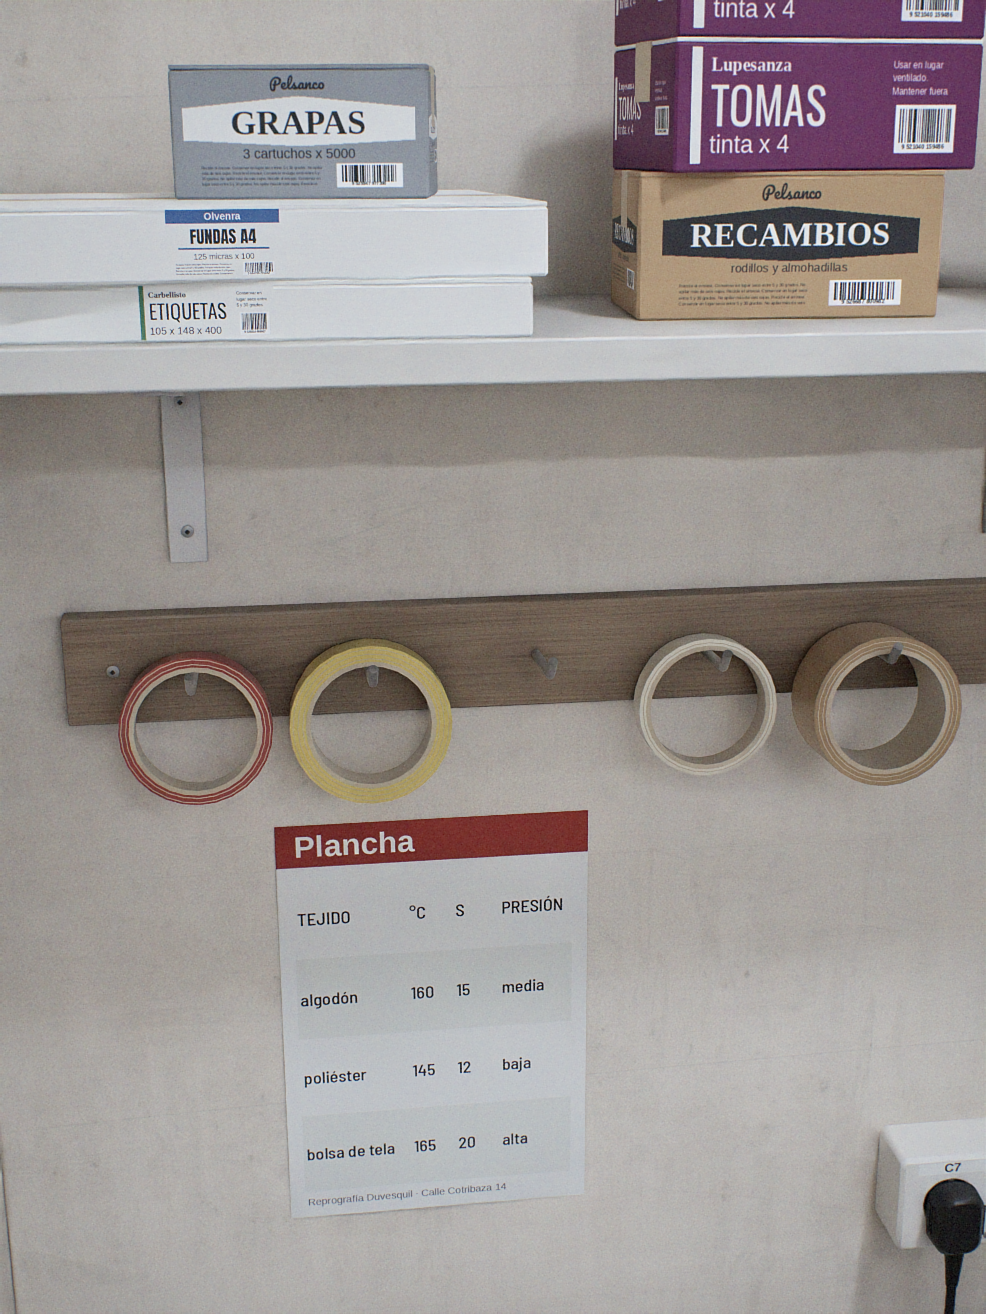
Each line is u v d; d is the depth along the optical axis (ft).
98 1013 3.812
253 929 3.805
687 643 3.617
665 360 2.771
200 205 2.641
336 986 3.865
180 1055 3.867
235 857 3.752
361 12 3.304
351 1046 3.912
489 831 3.809
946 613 3.748
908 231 2.967
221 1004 3.845
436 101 3.368
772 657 3.723
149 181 3.339
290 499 3.549
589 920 3.907
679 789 3.846
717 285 2.972
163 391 2.684
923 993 4.076
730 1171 4.143
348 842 3.773
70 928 3.747
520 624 3.627
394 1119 3.979
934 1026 4.105
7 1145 3.872
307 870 3.778
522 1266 4.140
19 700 3.591
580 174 3.443
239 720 3.666
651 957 3.954
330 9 3.296
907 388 3.656
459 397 3.536
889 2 2.898
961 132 2.992
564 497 3.624
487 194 3.082
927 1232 4.059
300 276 2.688
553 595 3.660
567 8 3.352
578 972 3.936
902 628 3.744
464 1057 3.958
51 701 3.601
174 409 3.447
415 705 3.647
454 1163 4.032
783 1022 4.048
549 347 2.741
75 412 3.443
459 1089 3.979
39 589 3.532
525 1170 4.063
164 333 2.690
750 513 3.688
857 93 2.926
